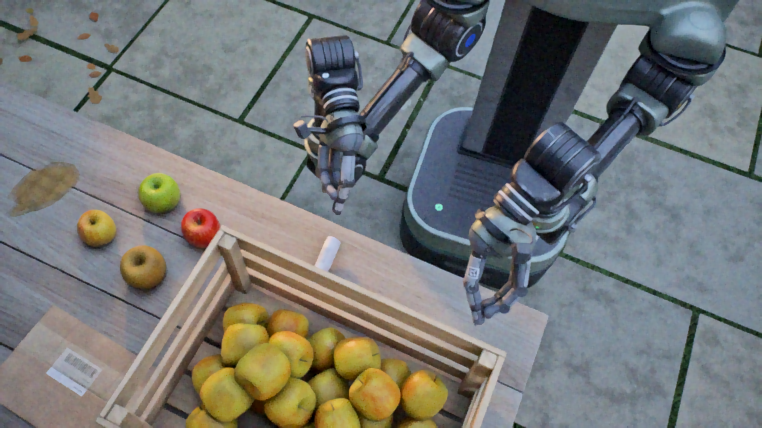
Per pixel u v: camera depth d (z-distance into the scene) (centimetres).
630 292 202.0
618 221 214.0
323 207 213.5
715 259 208.3
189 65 240.8
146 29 248.6
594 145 121.0
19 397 104.0
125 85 235.5
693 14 114.7
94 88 234.7
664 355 192.7
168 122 228.2
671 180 222.3
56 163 125.5
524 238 86.5
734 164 226.0
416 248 194.6
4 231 118.3
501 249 86.5
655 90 124.6
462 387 101.6
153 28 249.0
